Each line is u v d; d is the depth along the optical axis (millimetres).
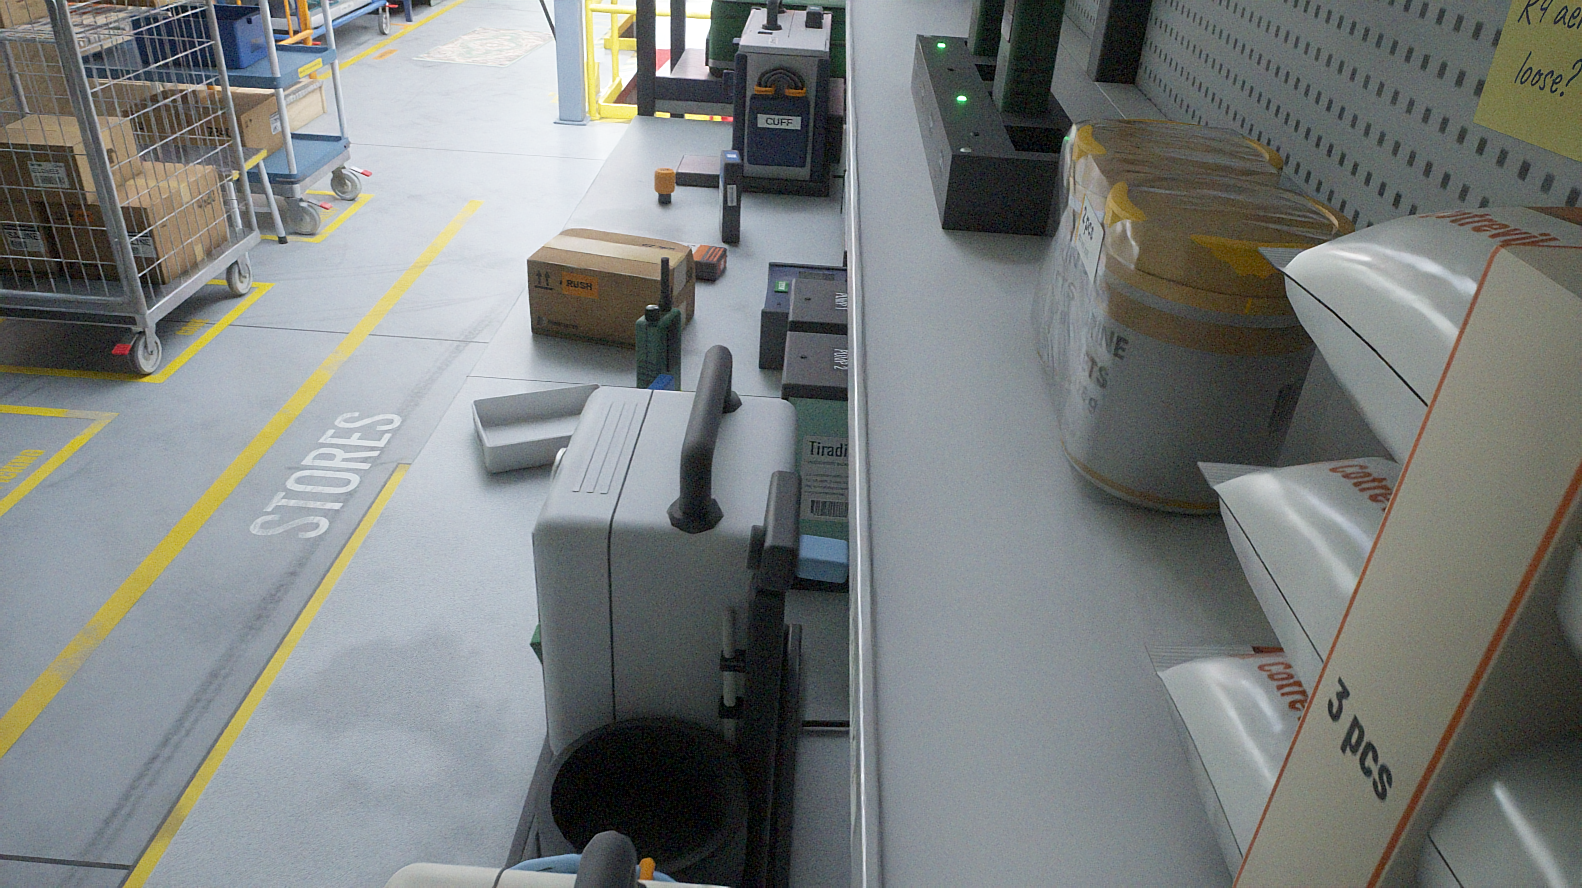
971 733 336
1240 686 287
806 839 800
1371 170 635
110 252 3181
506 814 804
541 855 668
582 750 714
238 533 2558
